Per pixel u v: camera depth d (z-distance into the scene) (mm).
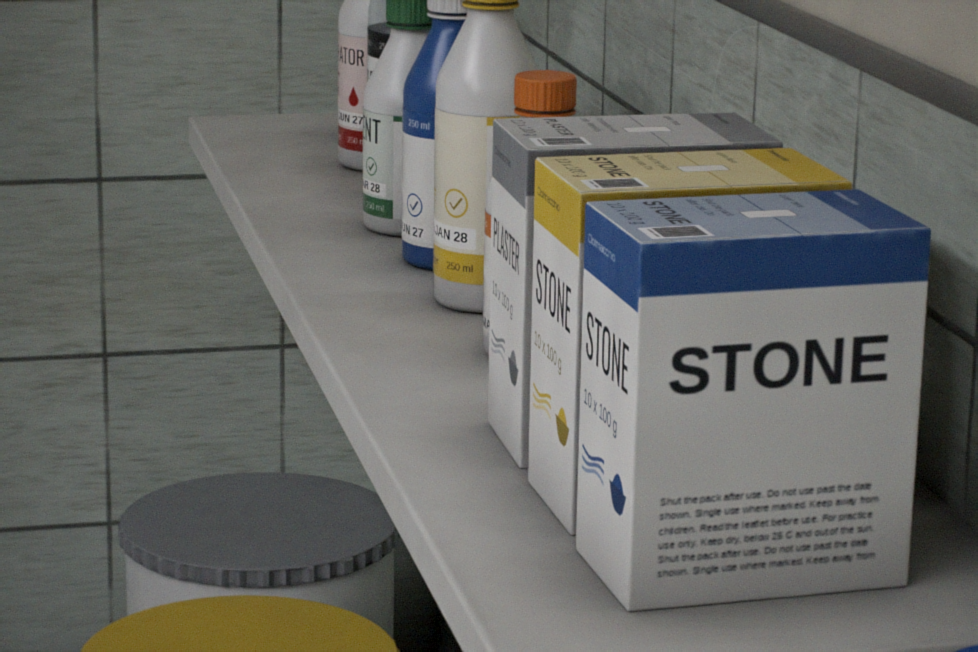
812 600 981
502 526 1055
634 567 960
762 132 1129
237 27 2000
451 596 994
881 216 971
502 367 1153
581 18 1658
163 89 2001
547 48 1752
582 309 1018
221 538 1867
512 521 1061
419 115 1444
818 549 980
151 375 2064
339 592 1841
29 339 2032
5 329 2025
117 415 2067
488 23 1346
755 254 938
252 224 1574
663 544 961
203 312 2059
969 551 1036
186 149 2018
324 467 2121
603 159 1066
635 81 1538
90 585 2103
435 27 1445
